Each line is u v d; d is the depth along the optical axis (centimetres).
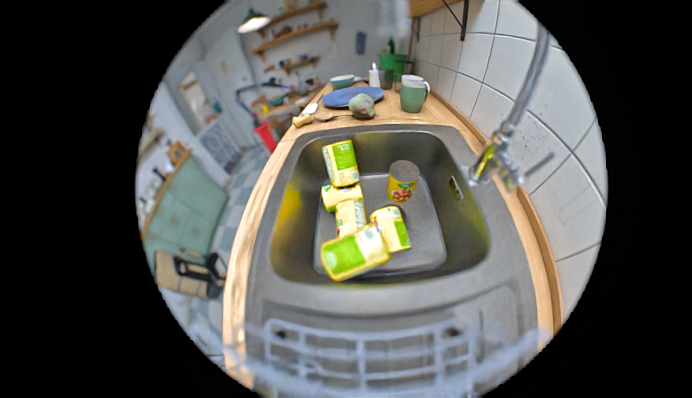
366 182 44.3
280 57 109.8
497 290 11.8
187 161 66.3
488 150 18.0
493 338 7.4
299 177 30.0
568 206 8.3
